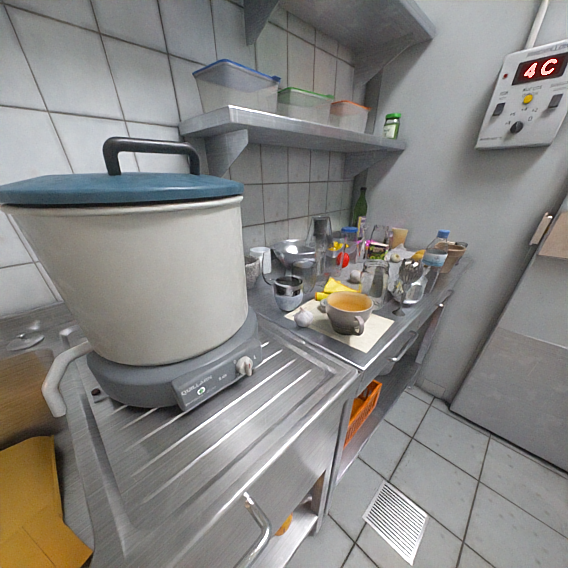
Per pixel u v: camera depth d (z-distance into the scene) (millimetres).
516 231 972
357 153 1181
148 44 575
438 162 1064
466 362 1300
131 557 245
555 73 732
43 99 495
